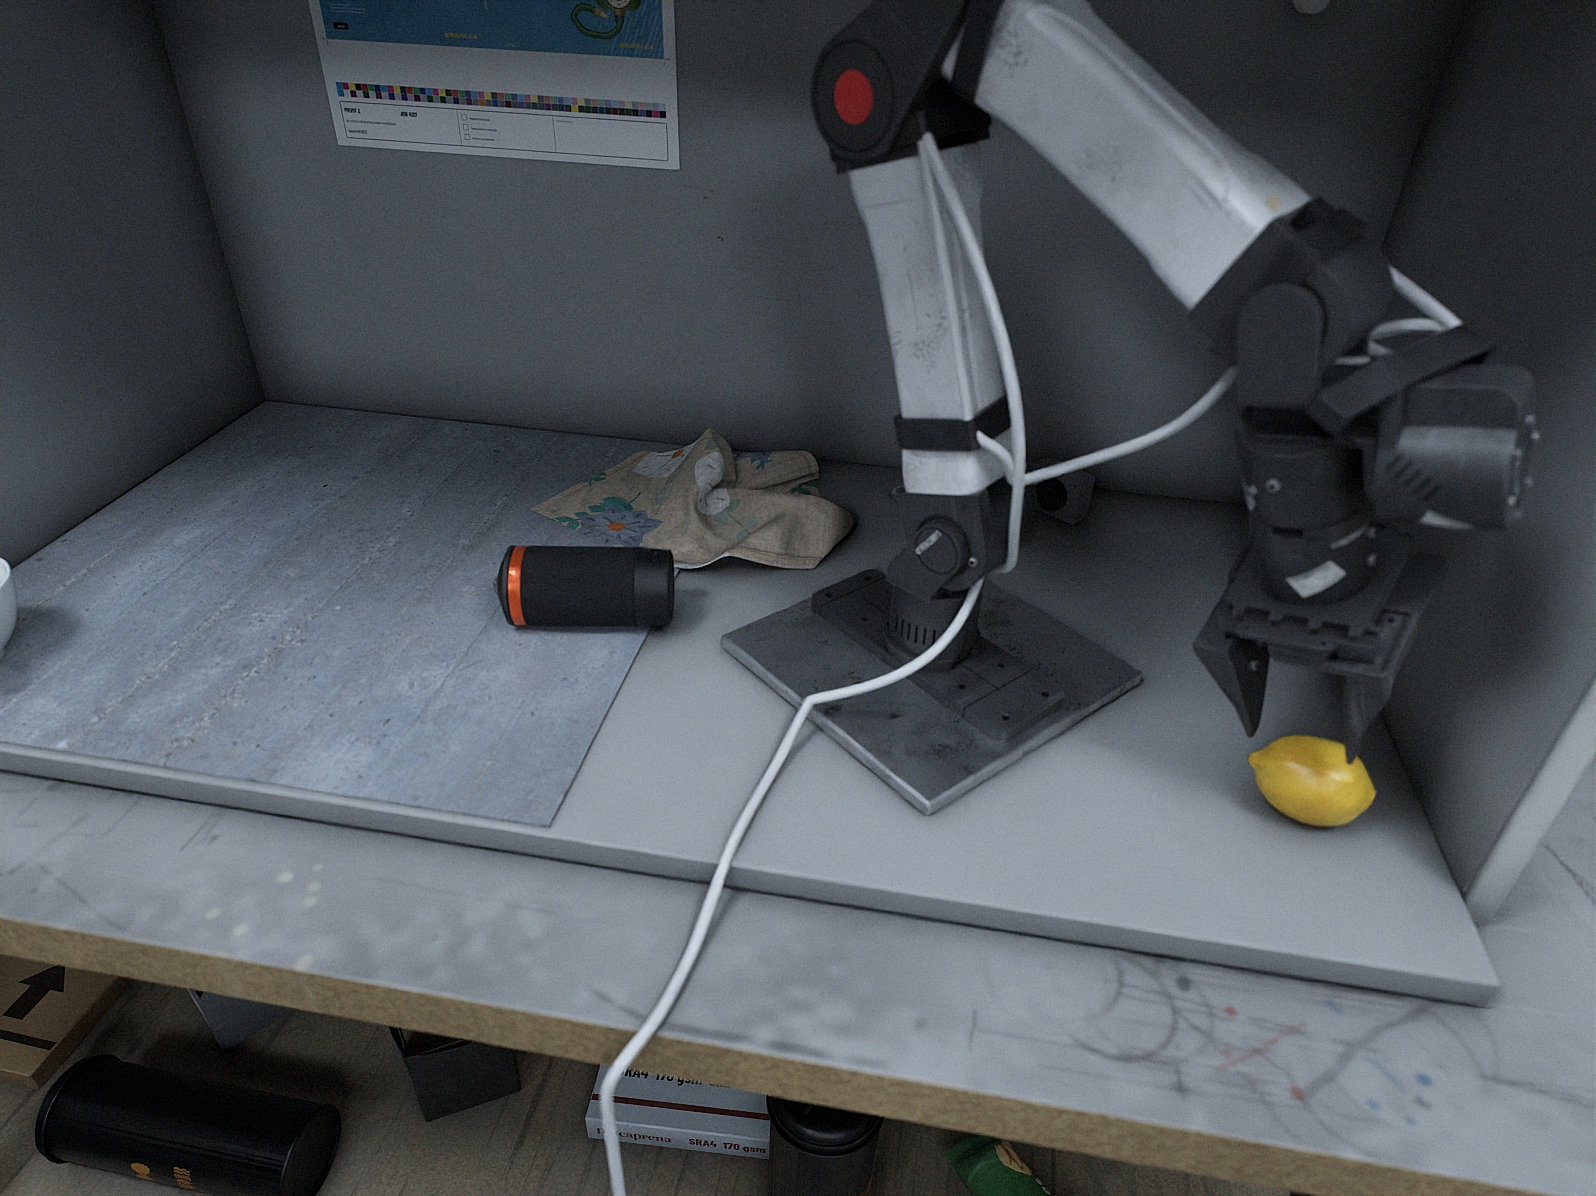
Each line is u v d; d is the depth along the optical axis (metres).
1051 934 0.588
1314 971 0.568
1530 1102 0.521
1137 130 0.485
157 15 0.904
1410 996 0.570
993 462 0.640
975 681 0.714
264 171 0.966
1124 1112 0.510
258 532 0.881
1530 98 0.636
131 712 0.689
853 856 0.609
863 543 0.903
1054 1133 0.526
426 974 0.562
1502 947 0.599
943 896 0.587
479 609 0.799
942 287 0.569
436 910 0.597
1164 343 0.914
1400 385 0.457
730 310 0.965
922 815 0.638
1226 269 0.476
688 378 1.011
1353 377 0.464
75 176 0.843
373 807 0.629
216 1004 1.184
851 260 0.920
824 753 0.681
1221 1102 0.516
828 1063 0.527
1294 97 0.793
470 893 0.607
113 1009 1.264
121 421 0.920
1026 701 0.698
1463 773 0.616
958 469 0.628
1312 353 0.461
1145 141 0.484
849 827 0.628
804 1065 0.530
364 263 1.001
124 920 0.584
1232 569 0.617
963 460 0.625
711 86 0.859
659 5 0.832
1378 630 0.527
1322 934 0.573
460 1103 1.166
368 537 0.880
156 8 0.900
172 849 0.627
